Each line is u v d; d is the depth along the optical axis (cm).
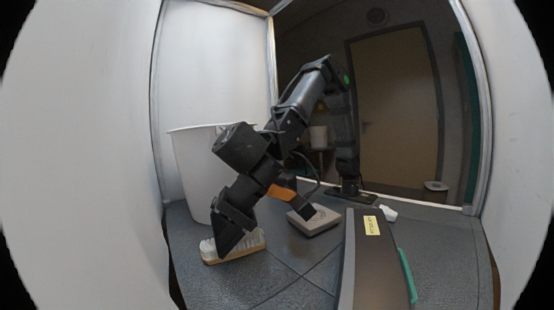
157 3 32.7
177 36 52.1
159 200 46.1
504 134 10.7
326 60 34.9
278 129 28.3
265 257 28.3
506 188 9.1
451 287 9.7
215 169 38.0
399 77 142.0
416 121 137.0
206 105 64.7
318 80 34.8
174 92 55.7
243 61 73.6
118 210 7.5
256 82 78.6
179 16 50.2
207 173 37.6
